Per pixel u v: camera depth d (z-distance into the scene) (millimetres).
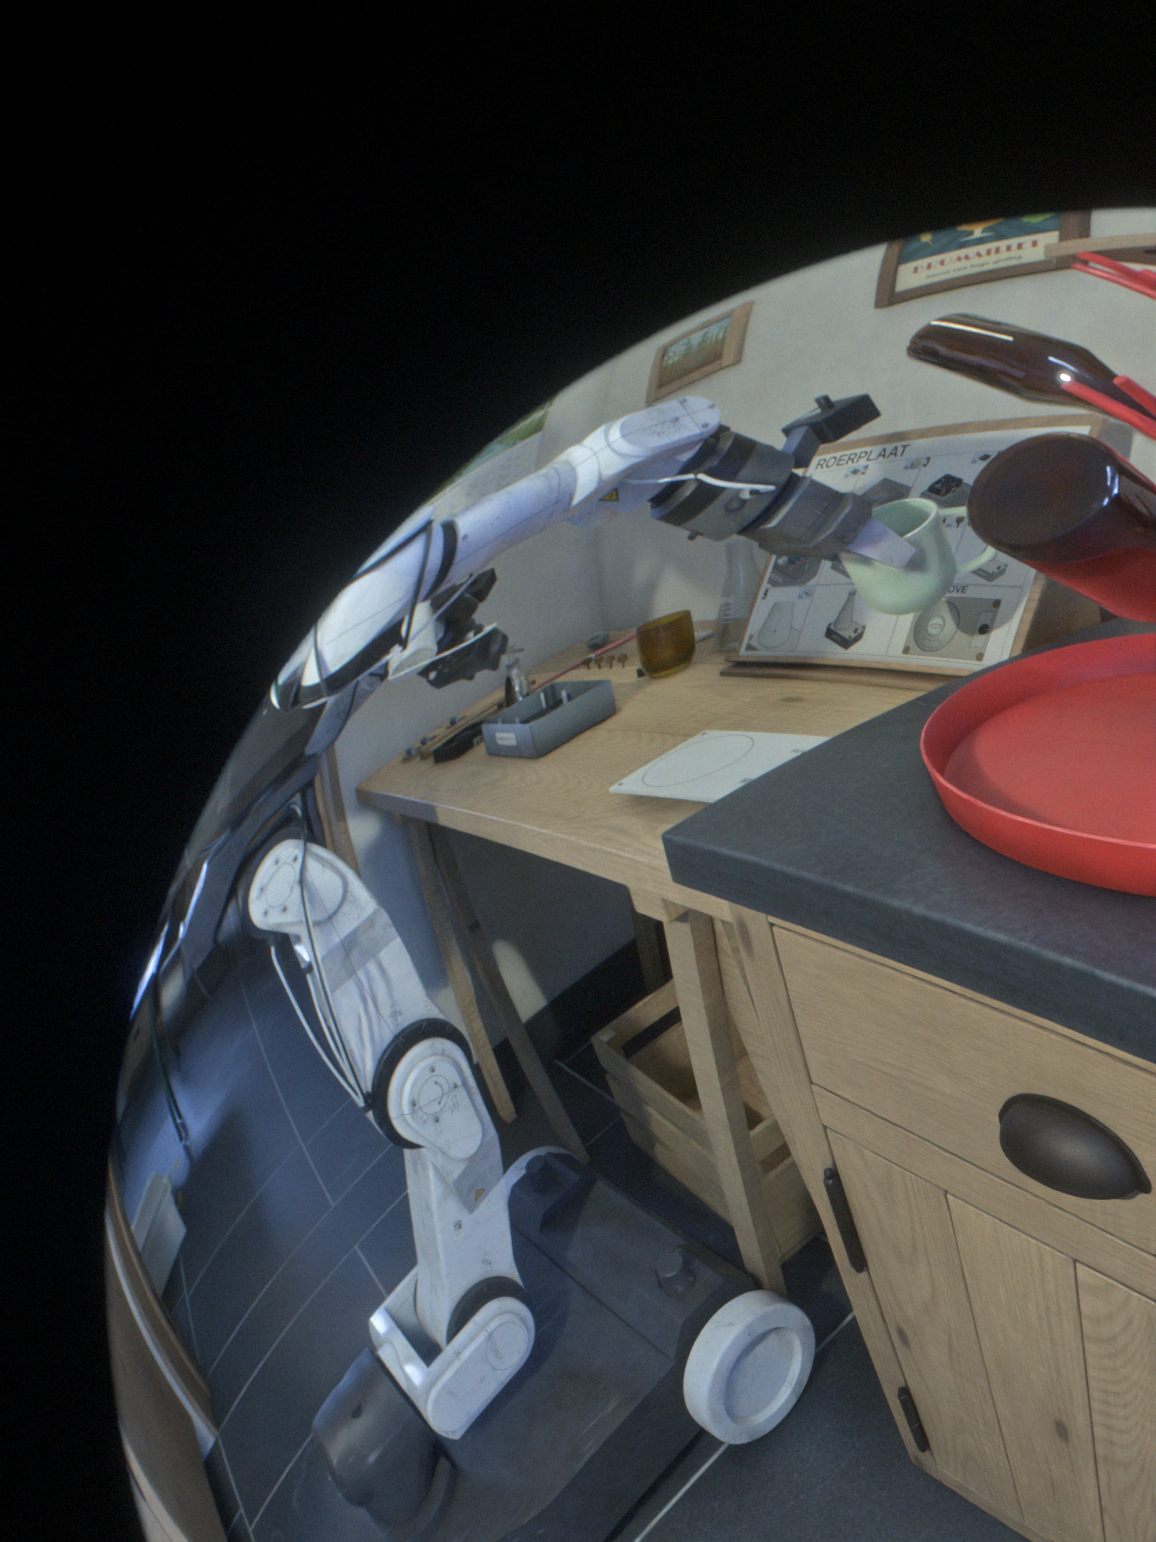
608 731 925
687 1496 1265
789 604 944
